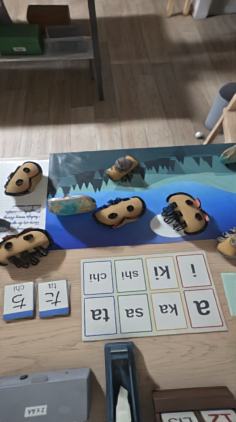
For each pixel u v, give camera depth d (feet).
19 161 1.749
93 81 5.991
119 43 6.820
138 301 1.254
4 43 5.116
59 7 5.568
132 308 1.238
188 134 5.025
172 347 1.155
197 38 6.857
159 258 1.368
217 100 4.387
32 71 6.225
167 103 5.531
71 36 5.501
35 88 5.880
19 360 1.142
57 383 1.015
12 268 1.358
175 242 1.420
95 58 4.540
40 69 6.266
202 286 1.286
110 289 1.287
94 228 1.470
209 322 1.200
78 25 5.306
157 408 0.999
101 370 1.116
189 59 6.380
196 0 7.122
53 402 0.987
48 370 1.120
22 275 1.337
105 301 1.257
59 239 1.437
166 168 1.692
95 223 1.487
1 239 1.446
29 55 5.355
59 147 4.894
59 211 1.398
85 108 5.490
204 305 1.239
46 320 1.222
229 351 1.146
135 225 1.476
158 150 1.777
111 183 1.634
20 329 1.204
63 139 5.005
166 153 1.761
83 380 1.018
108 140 4.970
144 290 1.281
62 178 1.662
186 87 5.812
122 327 1.195
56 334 1.190
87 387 1.015
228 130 3.136
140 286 1.292
